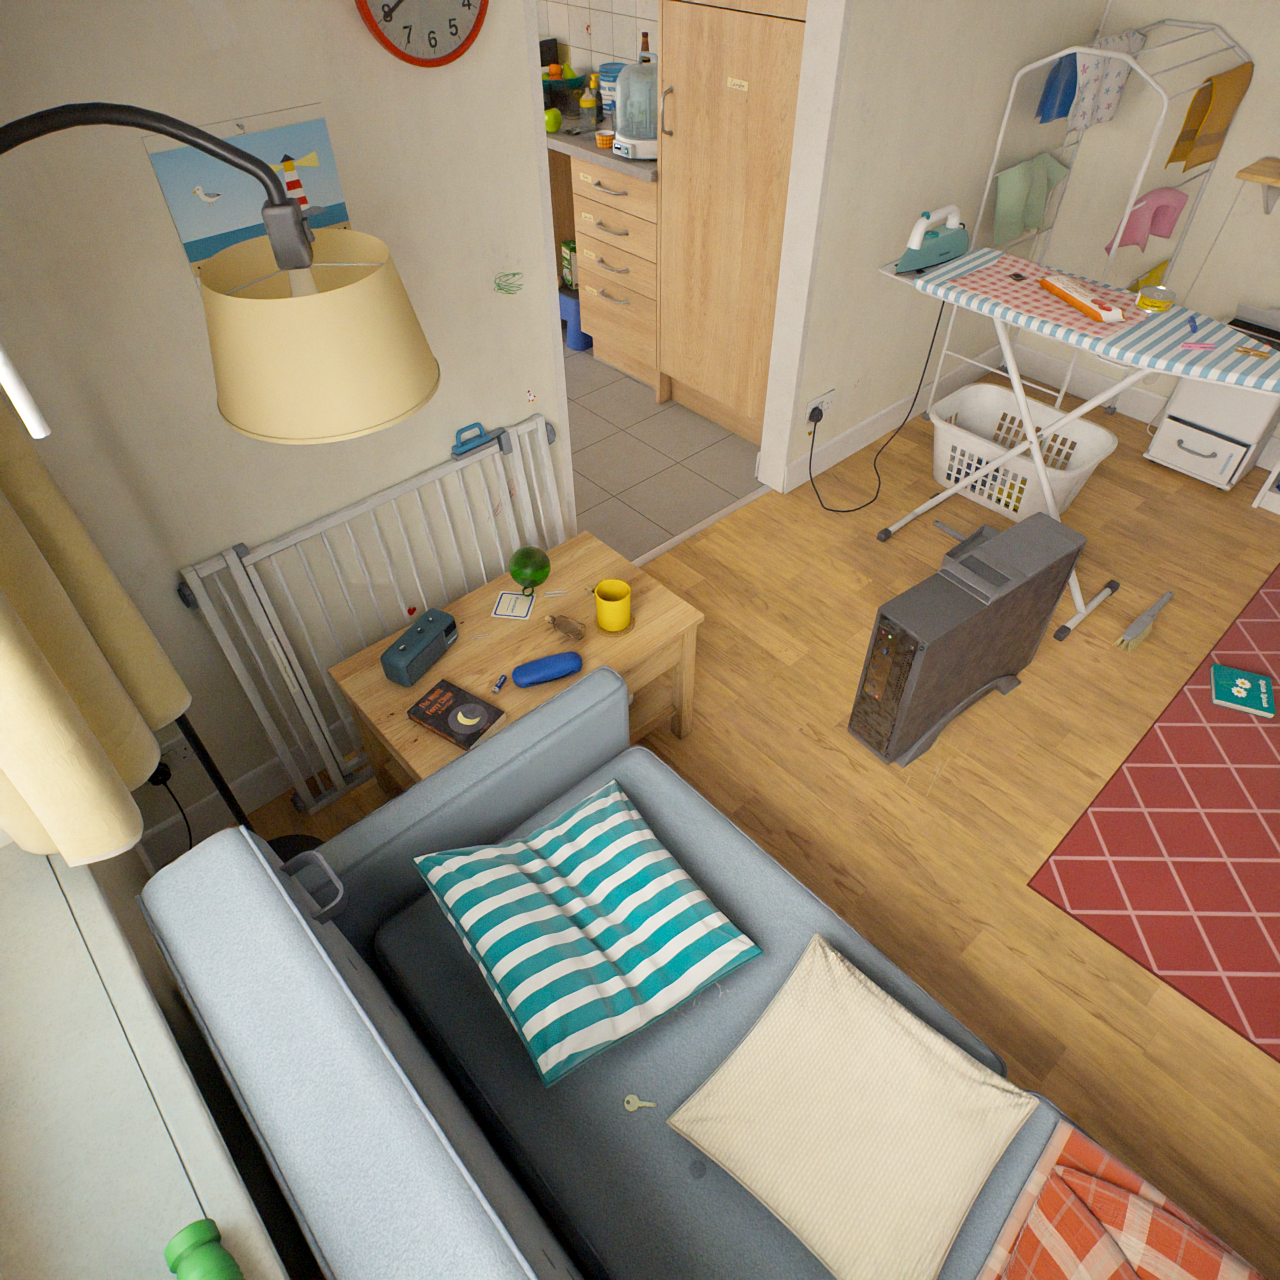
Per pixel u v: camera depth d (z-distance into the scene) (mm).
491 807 1565
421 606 2214
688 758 2277
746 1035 1292
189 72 1298
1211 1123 1636
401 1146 841
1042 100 2867
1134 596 2713
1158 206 2615
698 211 2938
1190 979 1829
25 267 1289
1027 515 2946
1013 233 3051
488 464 2113
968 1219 1164
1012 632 2213
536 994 1225
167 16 1246
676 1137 1240
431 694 1820
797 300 2658
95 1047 880
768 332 2962
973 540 2919
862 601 2713
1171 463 3169
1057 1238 1122
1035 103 2916
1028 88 2840
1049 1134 1237
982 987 1829
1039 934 1912
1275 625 2602
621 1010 1273
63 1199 784
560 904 1394
